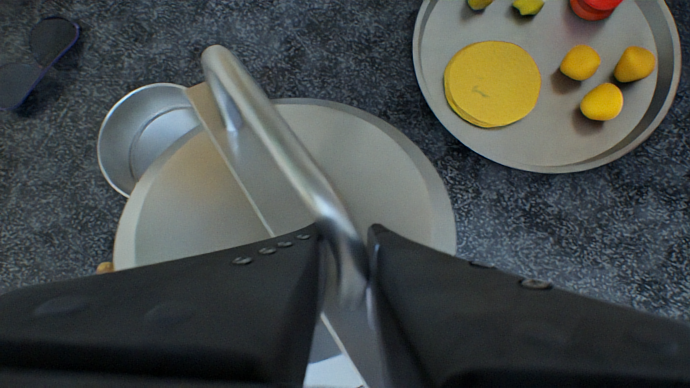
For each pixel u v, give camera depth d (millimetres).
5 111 507
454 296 53
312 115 180
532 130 454
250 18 508
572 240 433
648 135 425
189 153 168
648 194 436
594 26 472
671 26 447
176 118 486
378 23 495
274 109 111
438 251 84
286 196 148
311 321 79
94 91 503
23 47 522
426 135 465
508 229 439
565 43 471
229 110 155
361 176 159
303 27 500
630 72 433
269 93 487
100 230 470
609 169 444
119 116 444
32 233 475
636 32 467
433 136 464
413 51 461
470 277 63
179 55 505
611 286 422
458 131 459
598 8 448
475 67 466
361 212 149
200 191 155
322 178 97
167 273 57
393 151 170
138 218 153
